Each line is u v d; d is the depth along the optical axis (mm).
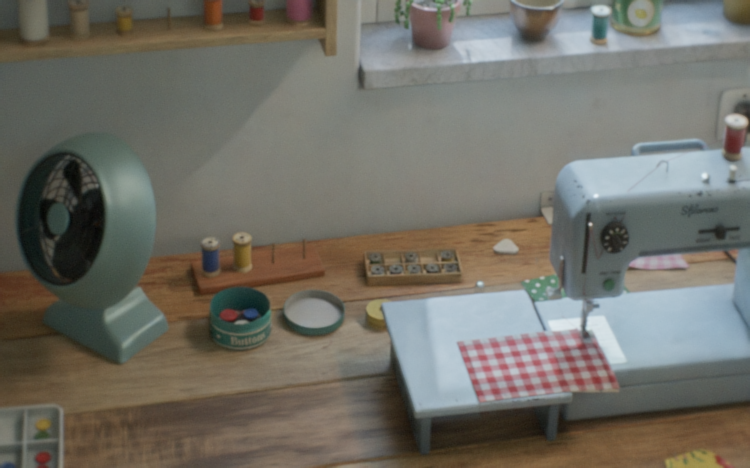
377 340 2526
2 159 2578
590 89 2775
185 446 2310
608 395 2367
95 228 2410
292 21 2535
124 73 2567
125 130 2607
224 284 2607
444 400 2282
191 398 2399
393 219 2790
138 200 2366
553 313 2458
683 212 2299
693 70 2808
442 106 2723
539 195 2838
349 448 2321
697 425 2392
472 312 2452
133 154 2400
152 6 2532
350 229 2778
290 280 2640
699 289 2524
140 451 2298
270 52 2610
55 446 2286
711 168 2344
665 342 2411
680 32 2796
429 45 2703
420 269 2656
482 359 2358
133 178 2372
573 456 2325
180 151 2644
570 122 2793
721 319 2463
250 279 2620
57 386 2405
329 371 2459
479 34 2760
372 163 2736
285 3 2582
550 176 2828
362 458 2305
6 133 2562
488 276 2677
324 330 2528
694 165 2349
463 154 2770
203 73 2598
